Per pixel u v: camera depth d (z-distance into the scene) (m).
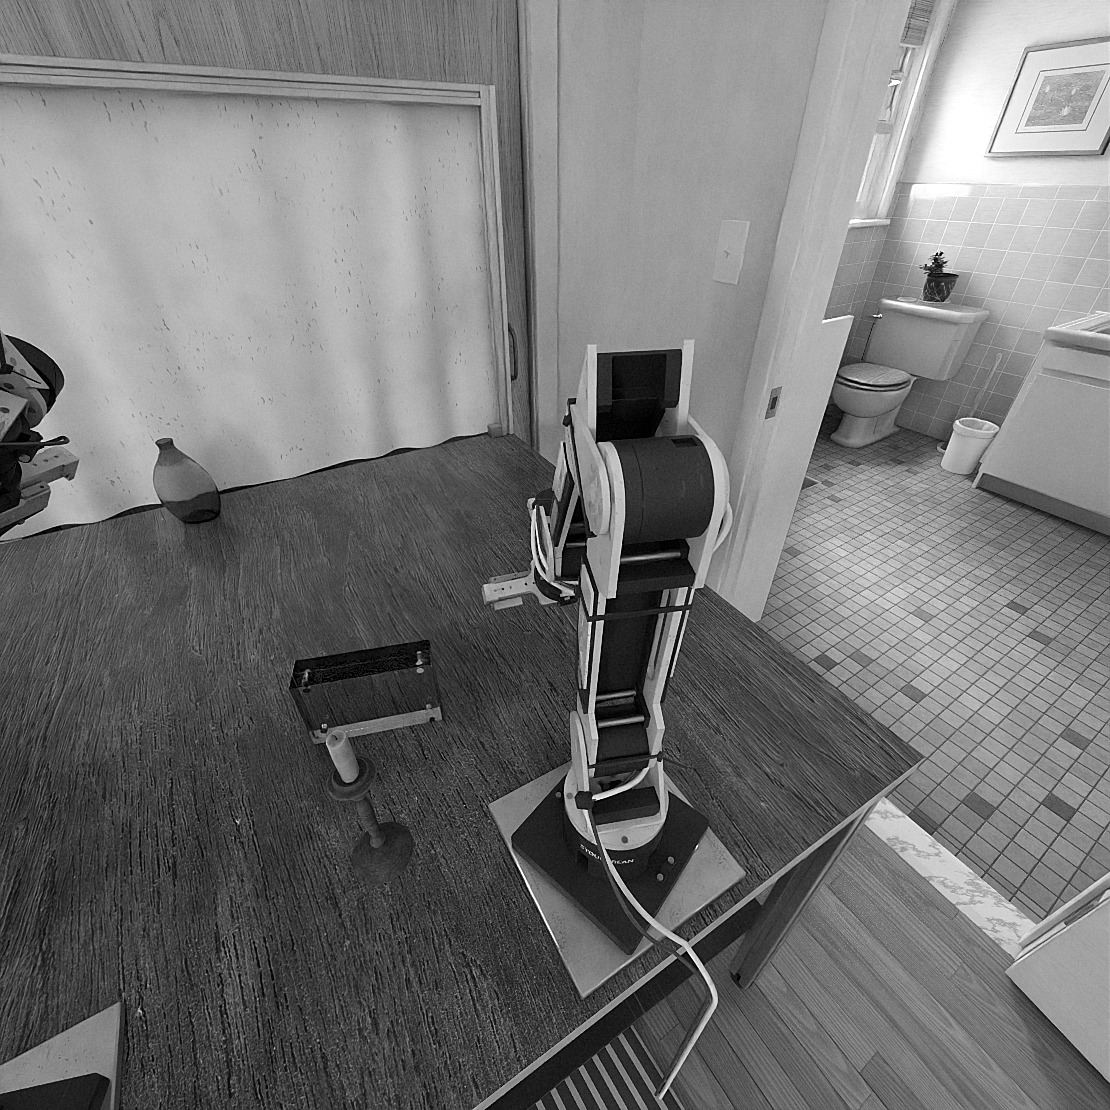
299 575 0.883
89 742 0.627
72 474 0.530
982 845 1.294
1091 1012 0.945
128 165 0.814
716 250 1.162
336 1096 0.387
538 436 1.518
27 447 0.410
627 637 0.404
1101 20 2.223
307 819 0.552
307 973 0.446
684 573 0.302
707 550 0.289
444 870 0.511
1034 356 2.732
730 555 1.428
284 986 0.439
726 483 0.274
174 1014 0.425
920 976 1.085
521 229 1.232
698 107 1.090
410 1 0.932
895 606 1.999
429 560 0.916
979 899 1.193
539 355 1.384
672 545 0.324
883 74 0.891
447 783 0.583
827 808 0.559
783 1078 0.964
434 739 0.628
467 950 0.459
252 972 0.447
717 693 0.682
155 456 1.017
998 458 2.575
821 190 0.946
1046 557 2.246
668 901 0.479
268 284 0.970
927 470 2.893
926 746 1.515
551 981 0.441
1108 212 2.363
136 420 0.975
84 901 0.490
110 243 0.842
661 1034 1.014
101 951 0.459
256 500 1.084
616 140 1.231
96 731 0.639
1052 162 2.473
